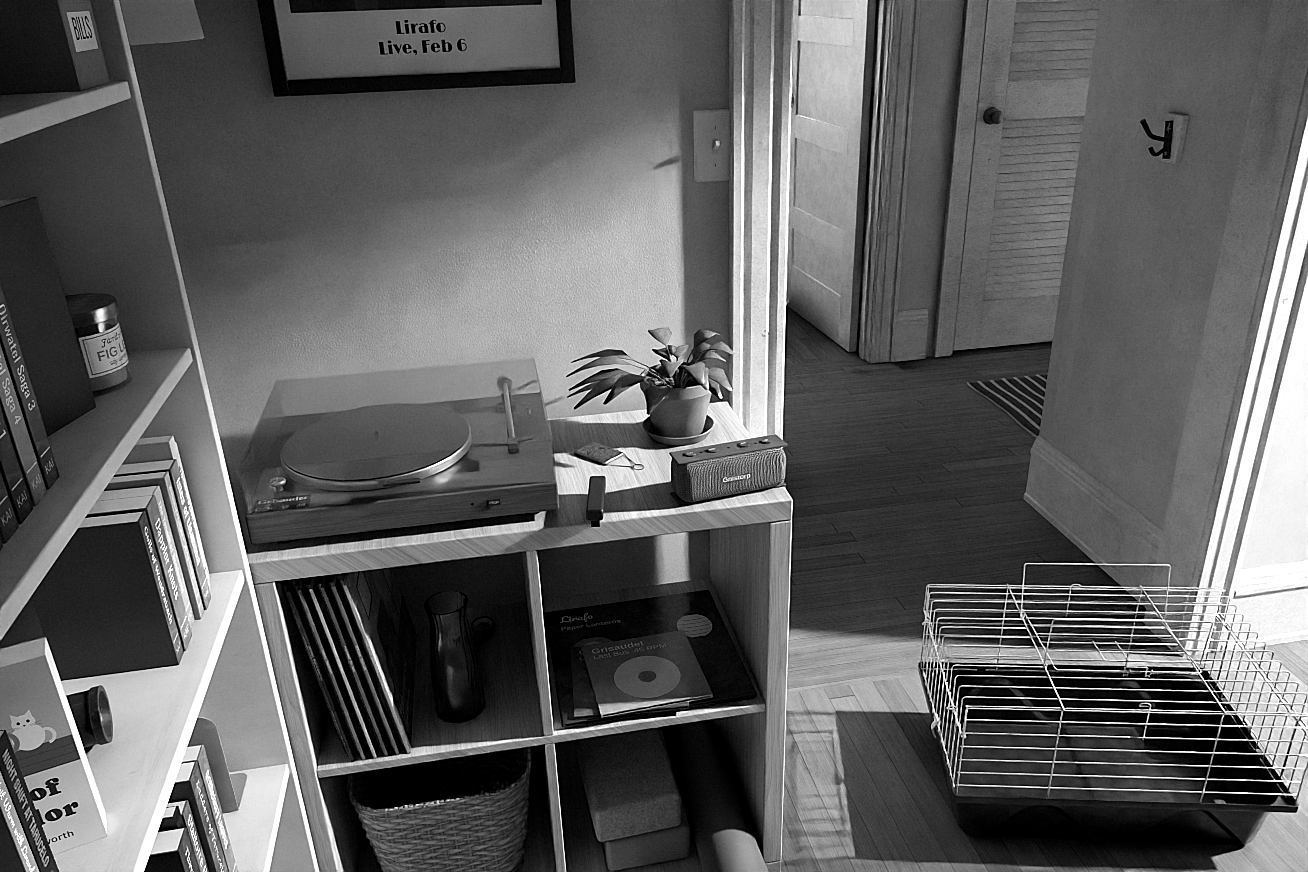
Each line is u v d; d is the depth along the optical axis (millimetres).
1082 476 2726
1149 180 2349
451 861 1675
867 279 4016
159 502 1135
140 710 1069
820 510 2994
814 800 1942
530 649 1769
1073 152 3940
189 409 1226
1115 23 2412
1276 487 2182
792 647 2387
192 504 1276
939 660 1895
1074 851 1813
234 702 1404
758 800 1744
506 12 1506
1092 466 2693
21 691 827
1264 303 1962
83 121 1079
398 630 1670
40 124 839
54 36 940
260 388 1679
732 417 1750
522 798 1672
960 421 3557
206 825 1159
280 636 1404
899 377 3960
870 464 3265
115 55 1060
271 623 1393
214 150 1520
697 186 1679
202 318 1616
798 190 4541
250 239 1581
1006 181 3923
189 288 1594
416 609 1906
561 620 1825
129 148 1098
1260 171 1927
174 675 1122
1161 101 2281
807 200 4457
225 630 1220
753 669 1679
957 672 2103
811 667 2316
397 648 1627
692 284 1747
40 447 849
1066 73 3800
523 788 1662
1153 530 2452
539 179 1626
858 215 3982
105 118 1082
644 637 1750
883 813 1907
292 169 1551
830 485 3139
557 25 1527
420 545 1387
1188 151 2212
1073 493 2765
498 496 1401
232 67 1479
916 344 4115
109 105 1010
